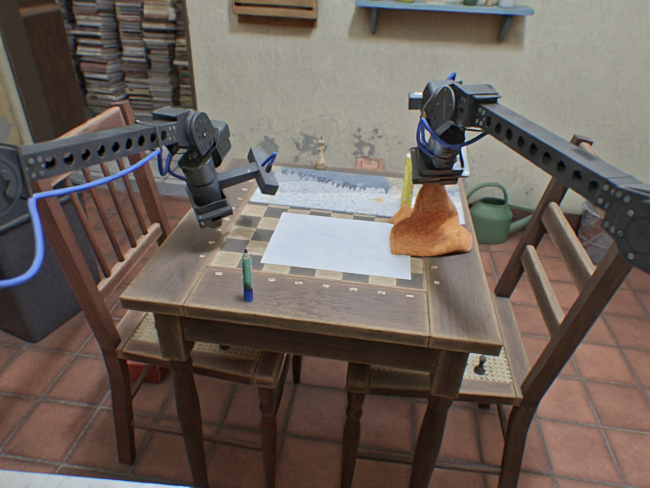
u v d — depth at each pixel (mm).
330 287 884
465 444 1460
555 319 996
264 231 1045
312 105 2383
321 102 2369
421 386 1051
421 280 914
